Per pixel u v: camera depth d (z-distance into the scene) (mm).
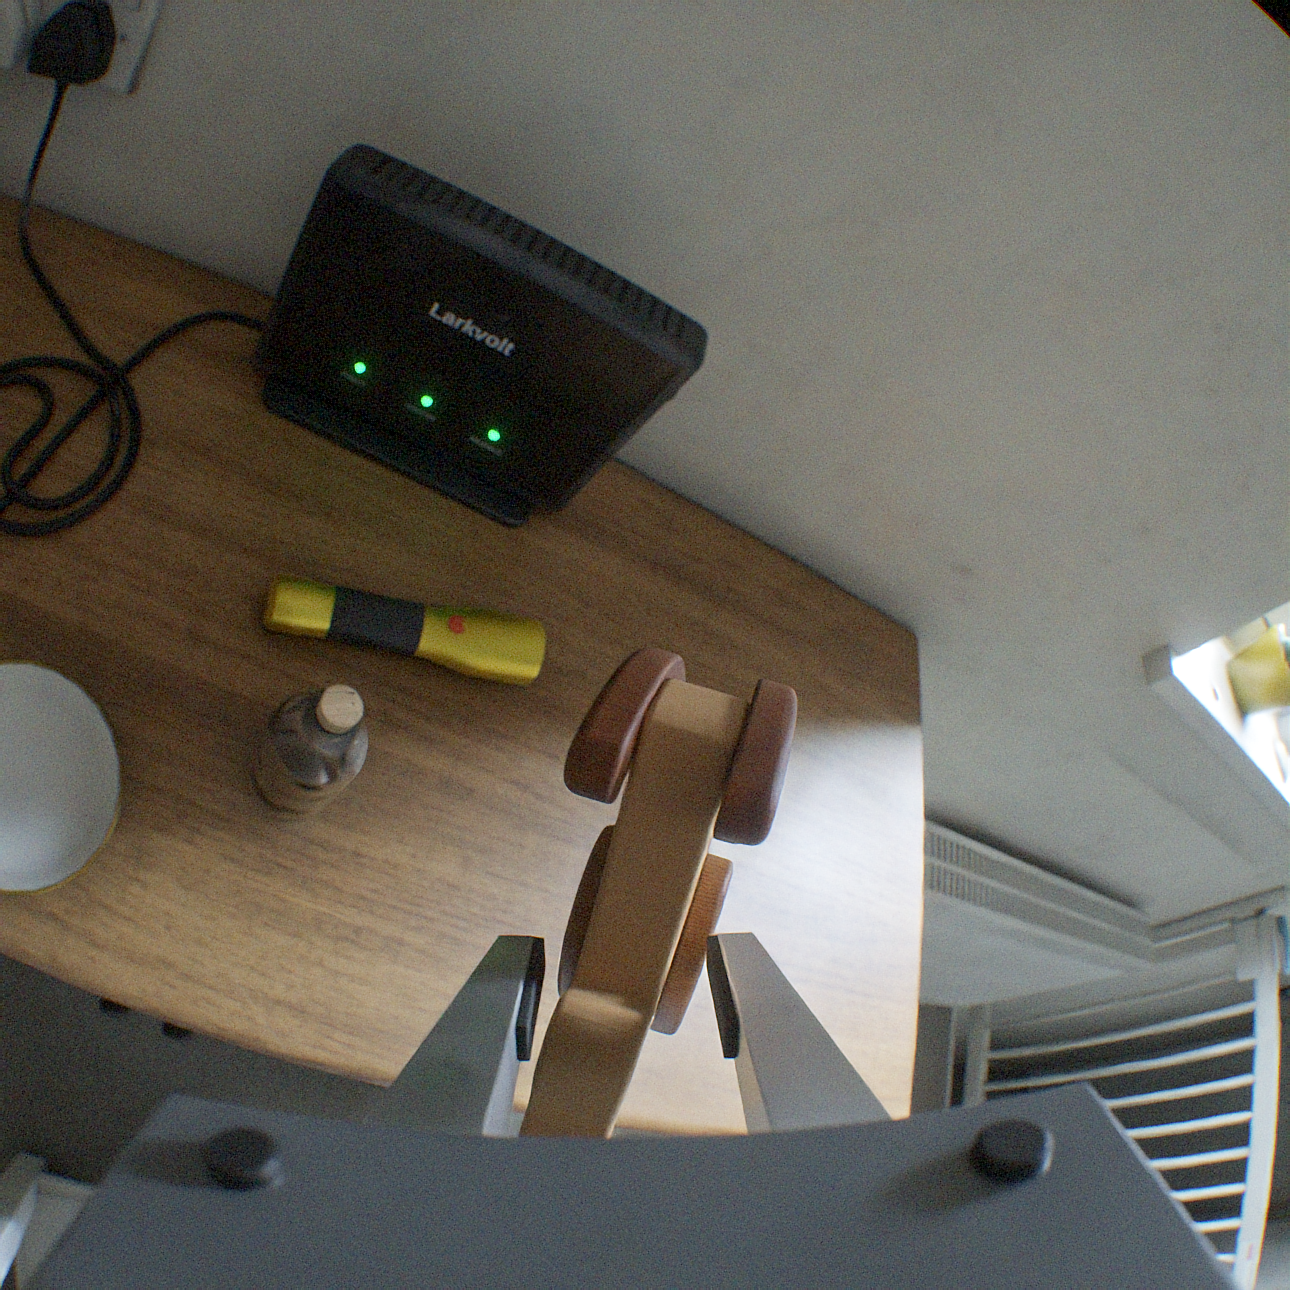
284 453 413
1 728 284
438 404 416
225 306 423
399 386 408
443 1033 113
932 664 697
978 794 904
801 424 496
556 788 428
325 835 356
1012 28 247
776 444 515
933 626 650
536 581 470
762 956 140
